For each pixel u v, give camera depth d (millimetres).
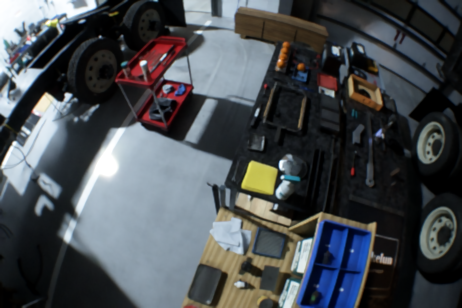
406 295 1516
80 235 1951
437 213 1551
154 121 2496
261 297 1012
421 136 2242
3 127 1321
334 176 1359
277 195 1276
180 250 1958
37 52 3610
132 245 1954
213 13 3906
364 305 919
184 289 1770
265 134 1508
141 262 1876
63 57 2003
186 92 2713
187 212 2143
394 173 1301
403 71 3234
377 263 1048
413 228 1948
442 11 1442
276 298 1030
